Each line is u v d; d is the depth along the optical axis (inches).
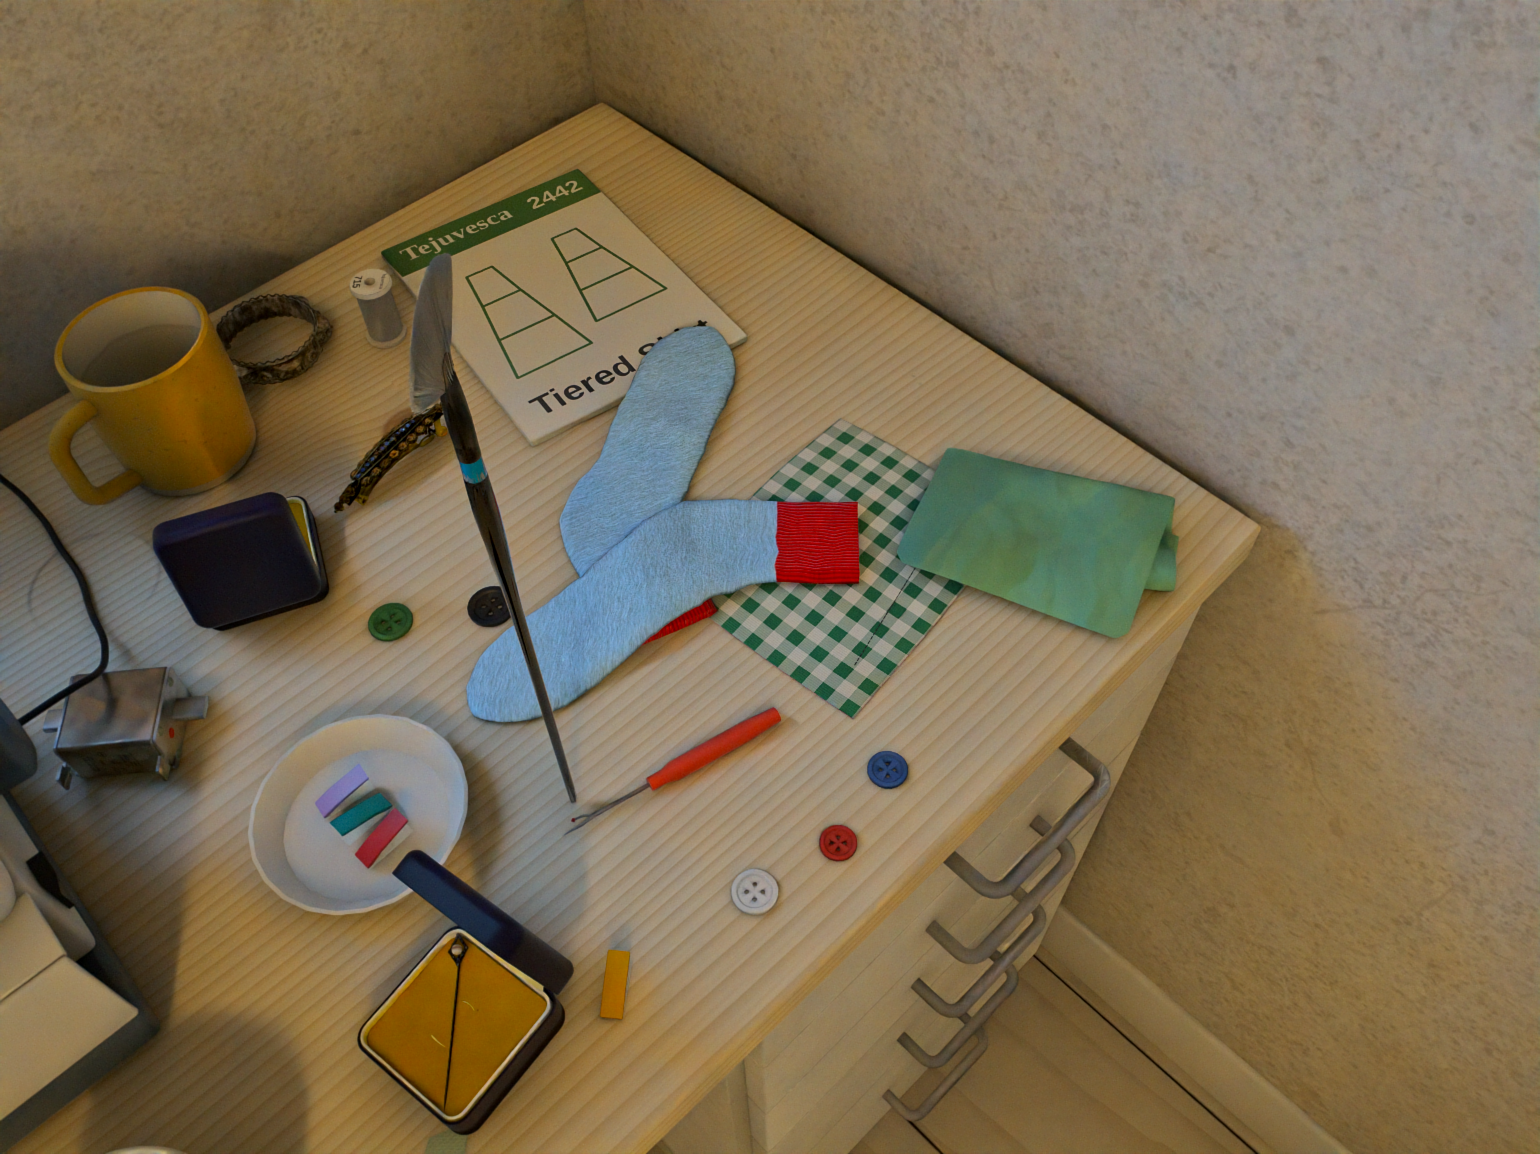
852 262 32.94
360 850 22.93
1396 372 23.74
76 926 20.37
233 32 29.66
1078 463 28.74
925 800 23.80
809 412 29.76
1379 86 20.72
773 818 23.62
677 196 34.66
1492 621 25.43
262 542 24.17
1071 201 27.33
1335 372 24.80
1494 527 24.09
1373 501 25.96
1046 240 28.58
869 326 31.49
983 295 31.28
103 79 28.12
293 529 24.32
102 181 29.52
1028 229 28.79
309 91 32.05
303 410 30.01
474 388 30.36
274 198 33.19
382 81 33.42
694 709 25.03
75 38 27.14
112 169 29.53
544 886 22.86
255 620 26.20
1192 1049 46.63
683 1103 20.88
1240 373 26.64
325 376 30.68
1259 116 22.73
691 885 22.85
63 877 22.34
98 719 23.68
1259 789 34.69
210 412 27.05
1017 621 26.19
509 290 32.09
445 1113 19.61
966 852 26.71
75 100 27.94
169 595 26.82
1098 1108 47.53
